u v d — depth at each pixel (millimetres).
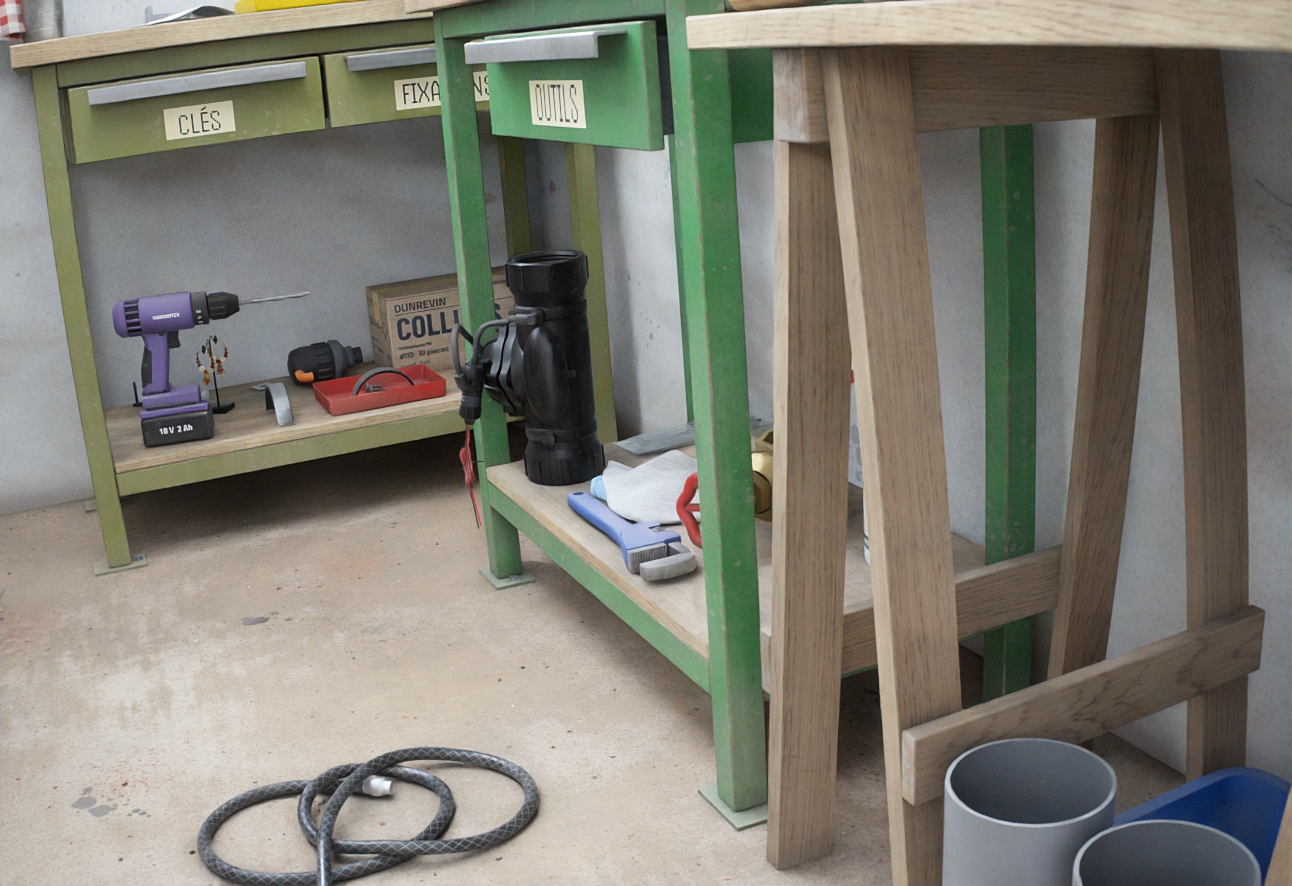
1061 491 1485
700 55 1176
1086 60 1063
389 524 2315
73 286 2054
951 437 1662
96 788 1495
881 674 1042
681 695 1649
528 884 1288
